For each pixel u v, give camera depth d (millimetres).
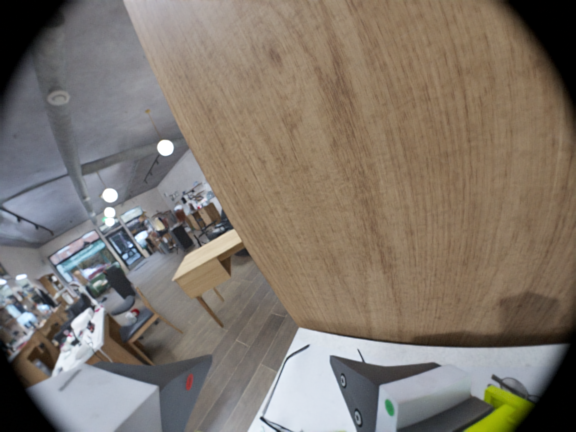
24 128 955
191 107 186
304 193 180
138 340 1790
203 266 1348
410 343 228
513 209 89
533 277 96
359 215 164
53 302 2901
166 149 2584
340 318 274
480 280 129
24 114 850
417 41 75
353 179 148
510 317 123
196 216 7216
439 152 104
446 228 127
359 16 80
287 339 1185
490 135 80
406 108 101
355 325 266
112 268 4339
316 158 154
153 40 152
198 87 166
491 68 60
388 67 92
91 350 706
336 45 98
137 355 1522
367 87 105
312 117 136
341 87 113
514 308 117
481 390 106
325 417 164
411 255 157
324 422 158
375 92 105
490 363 122
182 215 3296
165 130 3464
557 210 68
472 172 97
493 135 78
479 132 83
